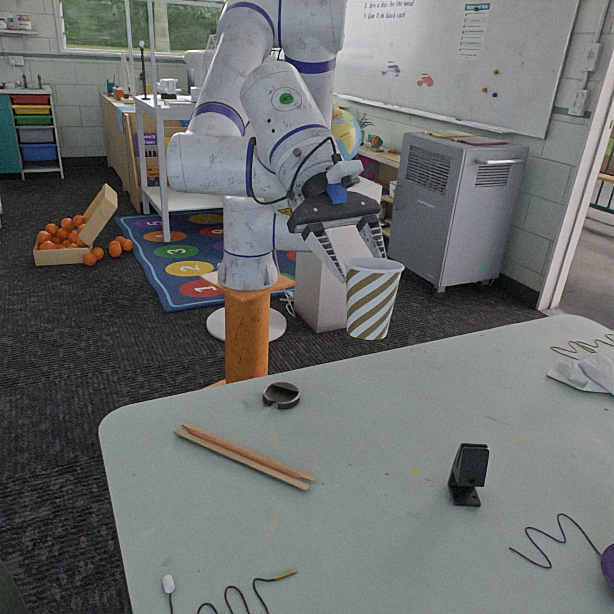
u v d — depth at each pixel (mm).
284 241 1635
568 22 2570
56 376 2163
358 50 4215
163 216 3507
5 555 1419
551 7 2639
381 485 804
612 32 2399
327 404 978
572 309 3039
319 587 647
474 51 3131
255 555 682
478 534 733
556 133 2733
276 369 2302
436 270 2945
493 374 1103
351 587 650
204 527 716
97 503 1593
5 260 3205
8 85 4599
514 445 905
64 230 3389
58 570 1389
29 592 1330
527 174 2935
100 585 1358
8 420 1905
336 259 691
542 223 2893
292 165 721
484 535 732
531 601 647
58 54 5044
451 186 2737
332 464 838
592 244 4151
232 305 1755
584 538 737
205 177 869
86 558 1425
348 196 737
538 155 2852
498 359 1159
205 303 2814
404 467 842
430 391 1035
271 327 2585
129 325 2575
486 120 3127
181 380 2187
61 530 1500
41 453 1766
